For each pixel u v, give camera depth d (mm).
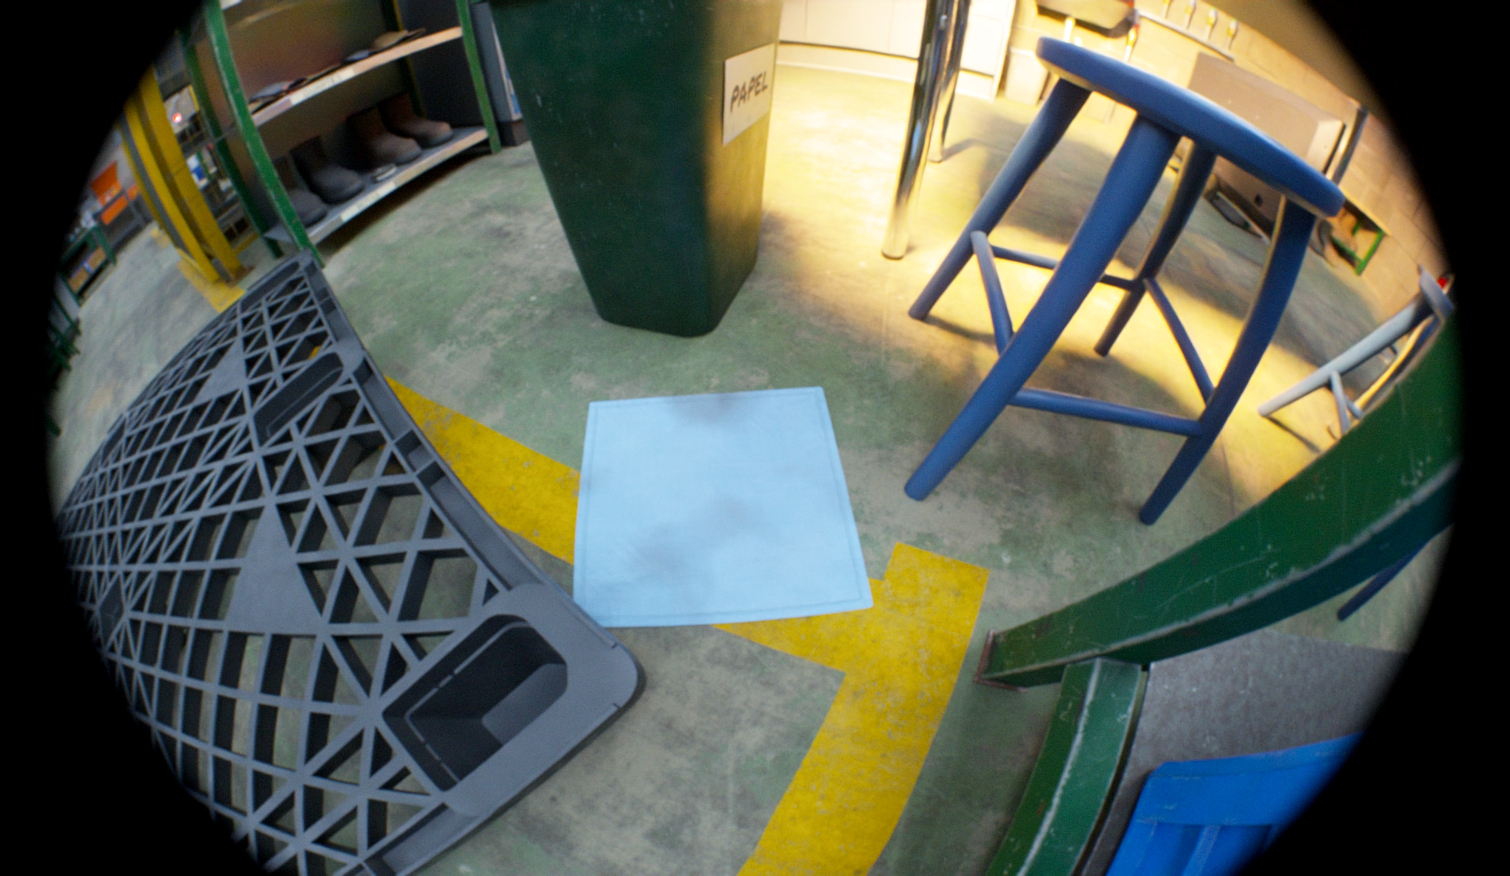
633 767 315
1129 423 362
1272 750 129
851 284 719
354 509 460
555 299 699
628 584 426
